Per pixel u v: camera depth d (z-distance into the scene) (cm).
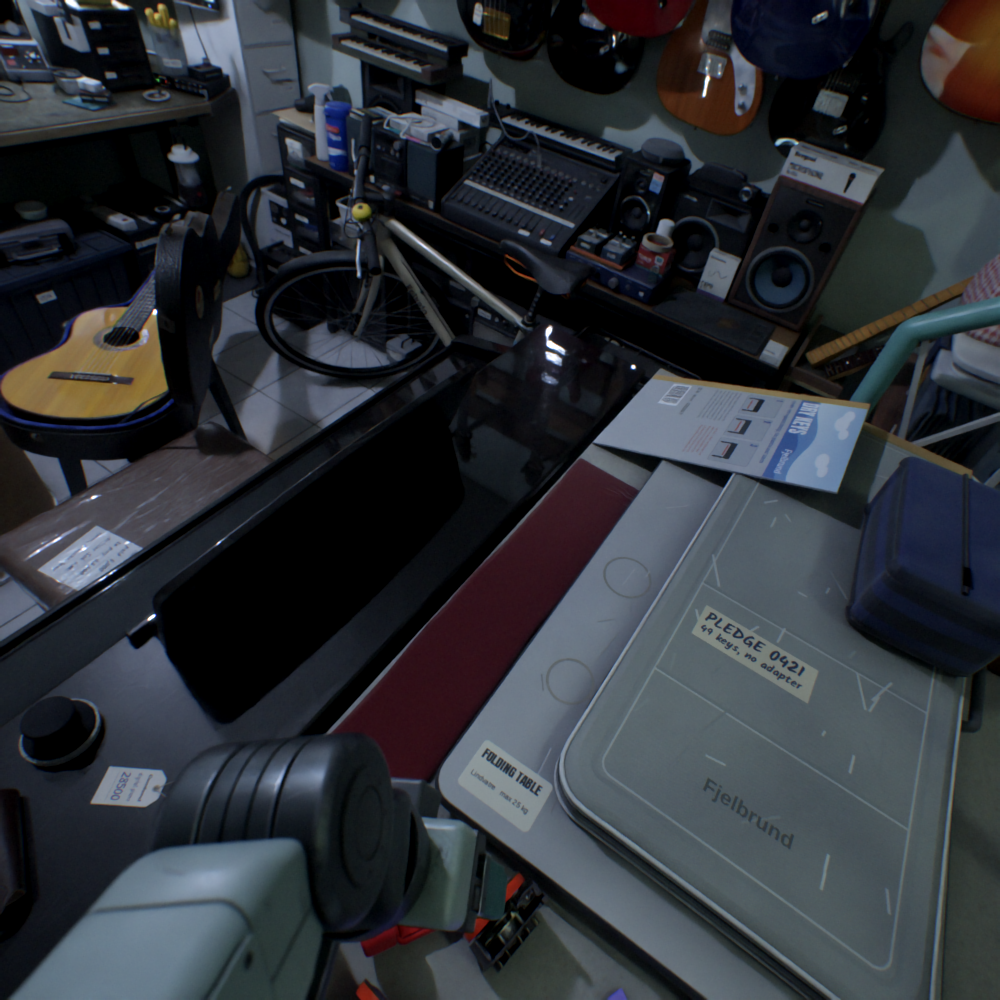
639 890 59.0
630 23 165.4
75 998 16.6
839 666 74.4
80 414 145.0
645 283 186.6
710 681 70.4
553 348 130.5
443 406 95.8
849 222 168.0
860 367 178.1
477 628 80.2
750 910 55.2
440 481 99.3
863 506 95.3
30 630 87.3
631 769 62.2
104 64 218.7
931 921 57.2
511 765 65.1
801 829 60.7
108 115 211.5
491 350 145.2
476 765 64.6
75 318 170.6
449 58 202.9
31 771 63.1
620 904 57.9
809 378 179.8
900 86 167.5
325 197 238.9
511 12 177.7
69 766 63.8
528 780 64.3
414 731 69.9
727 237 192.0
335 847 22.8
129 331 166.9
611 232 197.4
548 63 212.1
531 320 178.2
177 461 150.7
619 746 63.6
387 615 81.3
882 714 70.8
